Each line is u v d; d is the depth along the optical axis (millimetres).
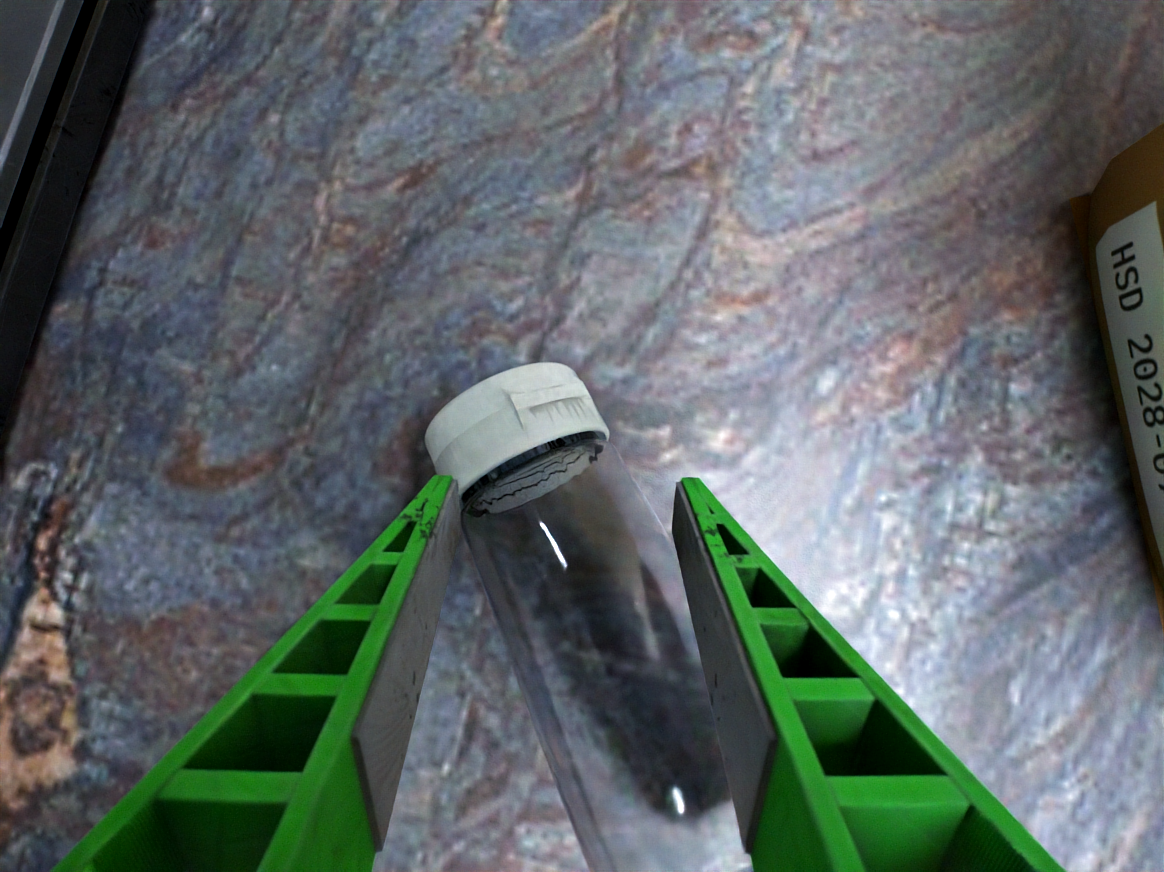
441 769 164
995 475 166
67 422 182
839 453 169
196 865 64
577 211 181
